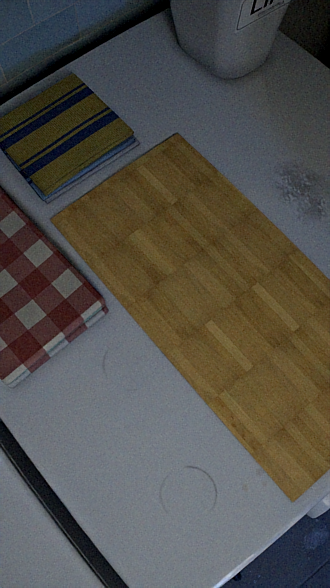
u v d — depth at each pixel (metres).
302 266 0.657
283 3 0.654
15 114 0.734
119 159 0.726
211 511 0.562
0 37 0.764
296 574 1.395
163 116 0.750
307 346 0.621
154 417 0.602
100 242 0.679
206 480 0.575
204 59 0.758
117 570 0.545
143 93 0.767
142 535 0.556
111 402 0.610
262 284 0.650
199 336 0.630
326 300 0.640
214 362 0.619
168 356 0.623
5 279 0.629
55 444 0.595
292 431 0.587
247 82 0.769
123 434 0.596
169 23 0.821
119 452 0.589
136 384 0.616
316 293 0.644
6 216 0.657
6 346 0.596
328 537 1.427
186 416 0.601
